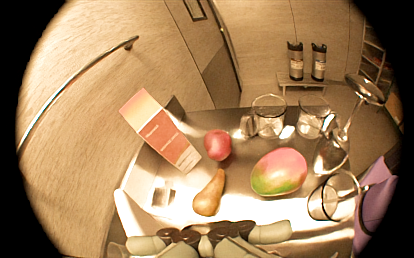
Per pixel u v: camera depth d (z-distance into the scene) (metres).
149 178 0.357
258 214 0.218
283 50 1.348
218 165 0.335
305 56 1.259
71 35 0.101
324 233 0.116
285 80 1.472
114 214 0.215
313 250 0.104
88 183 0.190
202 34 0.830
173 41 0.489
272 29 1.154
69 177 0.143
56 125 0.123
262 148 0.320
